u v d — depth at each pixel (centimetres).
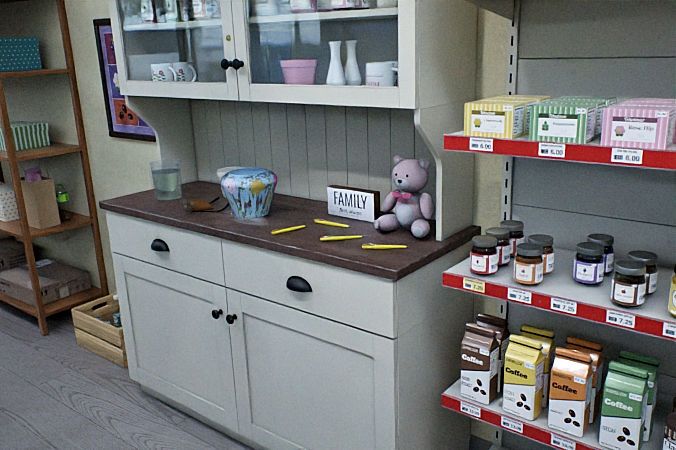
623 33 158.7
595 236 161.7
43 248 403.0
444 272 166.8
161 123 265.1
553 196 180.1
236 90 208.8
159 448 240.9
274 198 247.4
